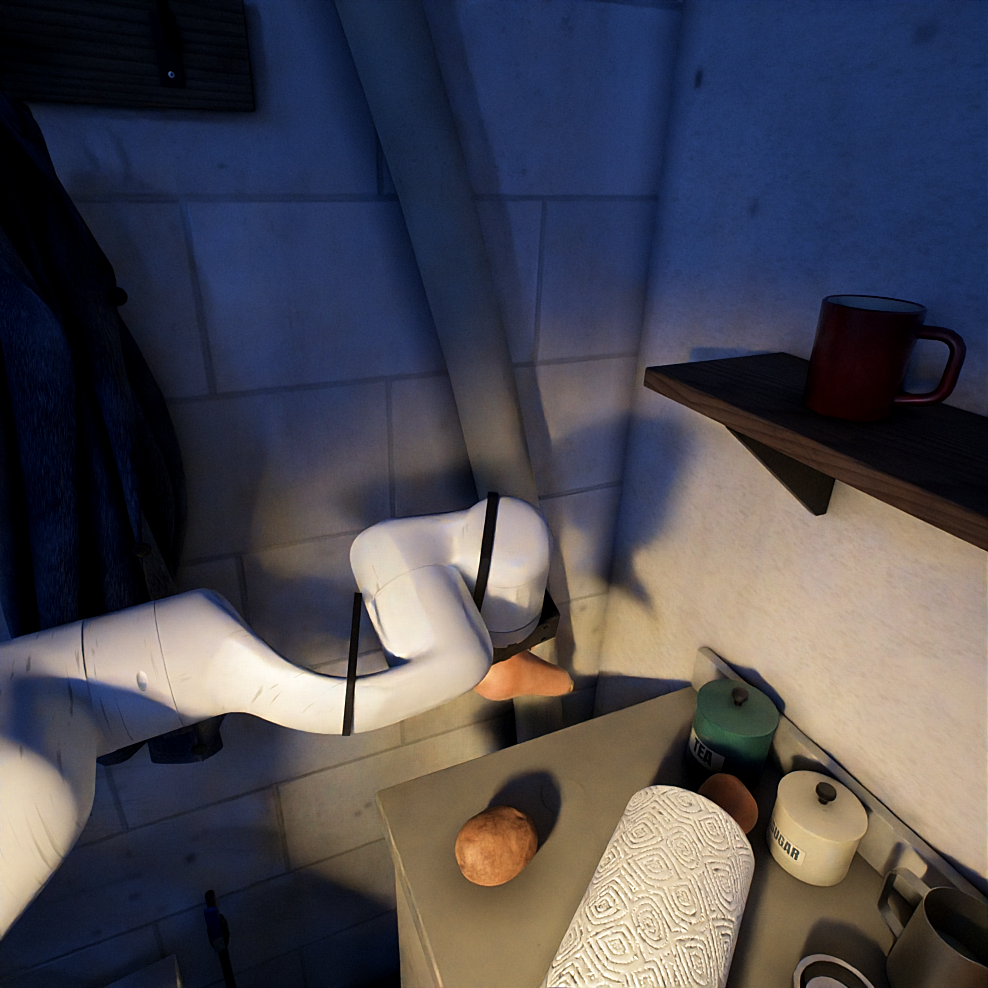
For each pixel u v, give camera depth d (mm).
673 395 682
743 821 765
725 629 966
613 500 1160
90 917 1071
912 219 633
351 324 853
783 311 786
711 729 827
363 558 493
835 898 732
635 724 953
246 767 1075
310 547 960
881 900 691
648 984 528
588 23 820
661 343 999
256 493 894
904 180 635
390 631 462
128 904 1092
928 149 611
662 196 947
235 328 799
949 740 680
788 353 789
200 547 893
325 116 747
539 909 714
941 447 527
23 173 599
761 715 828
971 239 590
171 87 665
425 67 686
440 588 469
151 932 1136
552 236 915
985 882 670
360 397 898
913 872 717
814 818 727
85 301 639
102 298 657
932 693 688
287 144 743
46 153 596
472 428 903
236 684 417
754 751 816
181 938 1170
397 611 462
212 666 411
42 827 332
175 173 712
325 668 1058
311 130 747
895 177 642
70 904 1045
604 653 1299
